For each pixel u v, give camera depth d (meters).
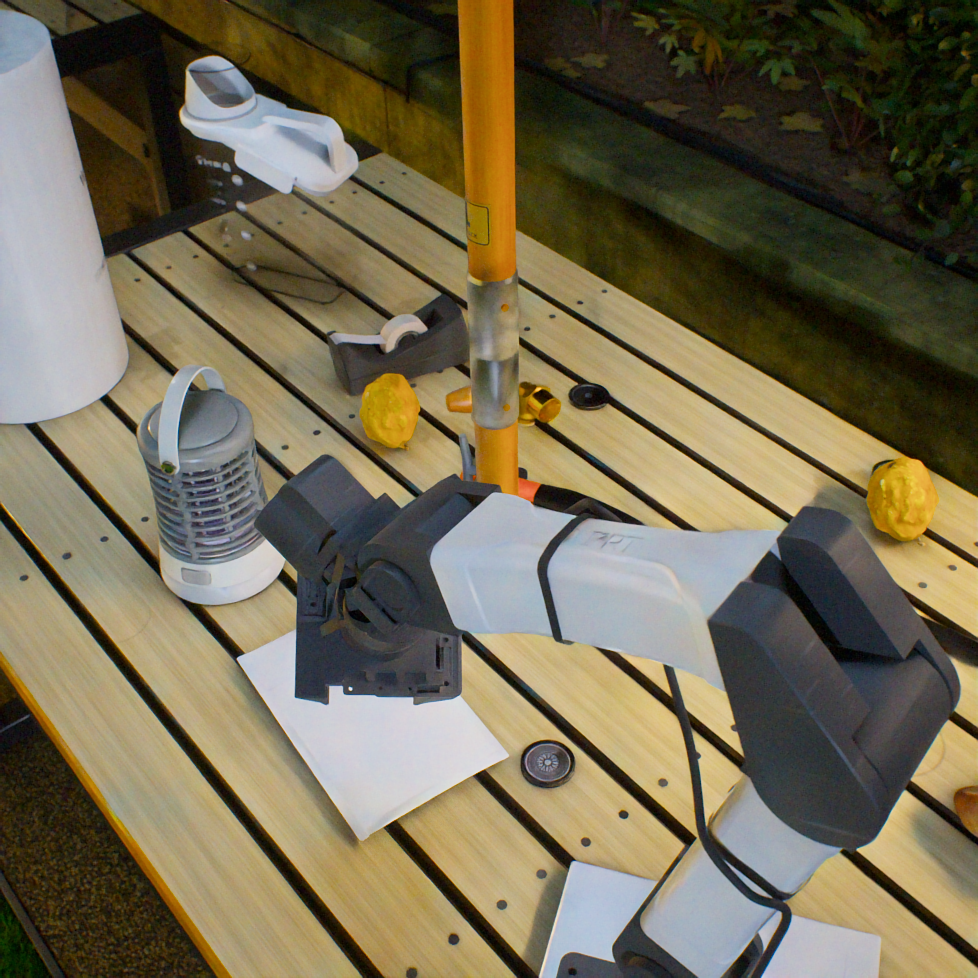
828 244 1.813
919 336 1.664
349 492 0.765
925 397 1.735
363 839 0.994
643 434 1.366
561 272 1.613
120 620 1.189
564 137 2.092
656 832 0.999
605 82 2.269
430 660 0.865
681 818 1.007
